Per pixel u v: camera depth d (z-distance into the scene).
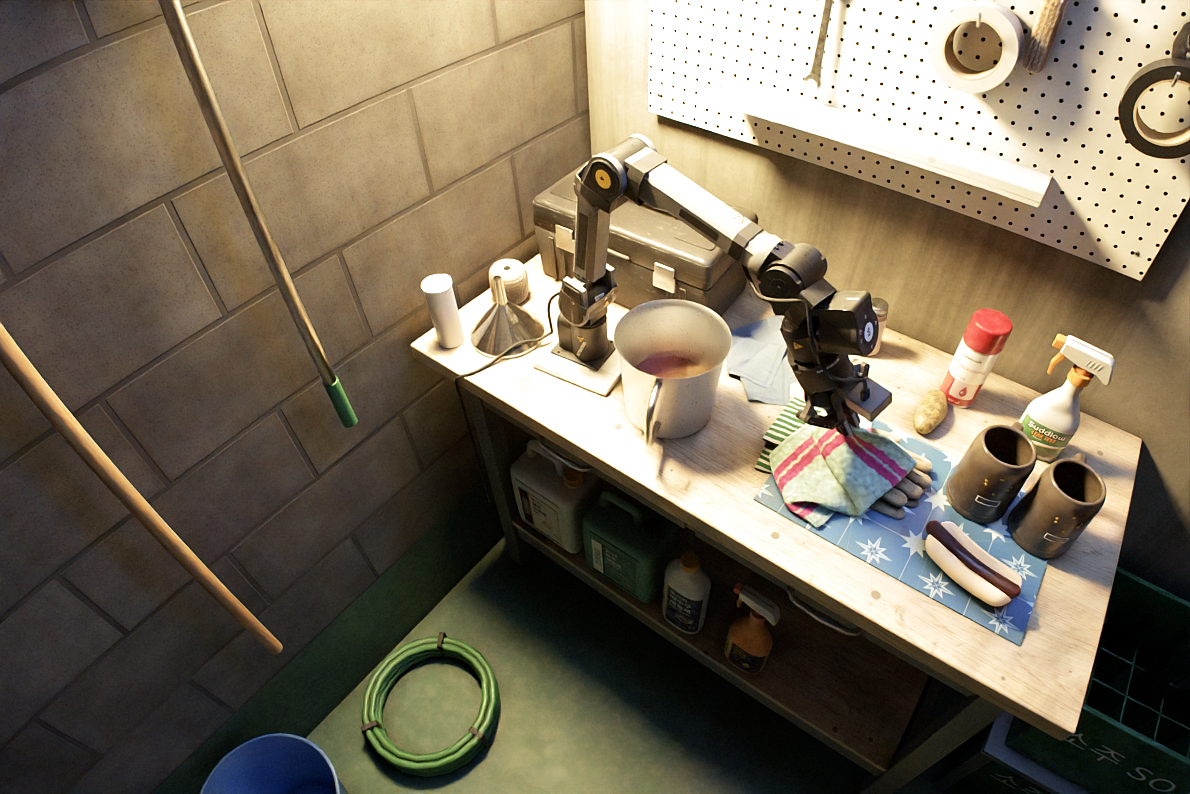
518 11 1.118
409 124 1.040
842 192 1.165
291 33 0.816
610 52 1.277
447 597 1.773
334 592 1.378
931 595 0.882
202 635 1.110
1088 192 0.898
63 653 0.880
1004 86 0.885
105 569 0.899
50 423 0.757
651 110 1.276
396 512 1.443
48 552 0.811
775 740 1.524
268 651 1.275
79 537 0.846
